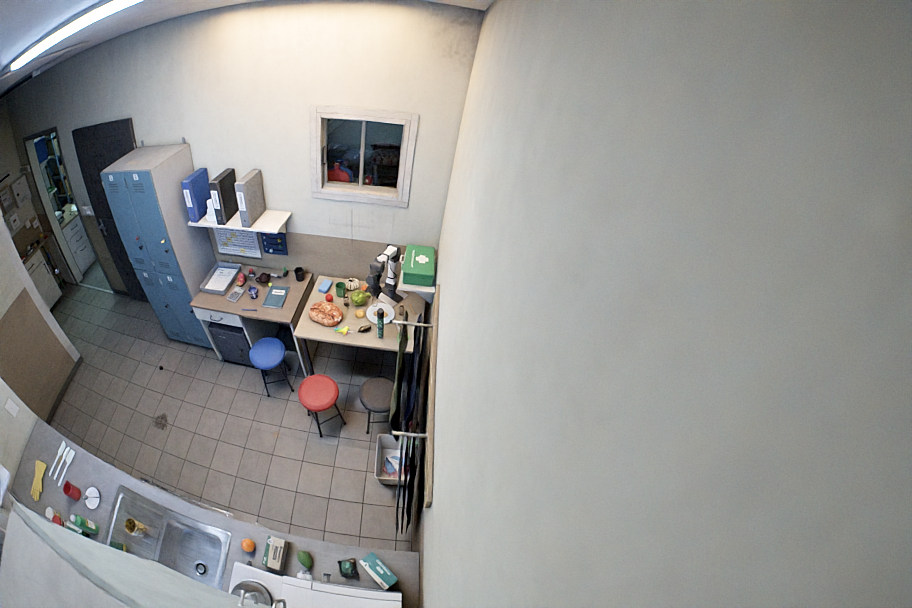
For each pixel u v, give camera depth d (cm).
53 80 91.0
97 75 112.2
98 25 48.7
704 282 11.1
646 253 15.2
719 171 10.4
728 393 9.1
